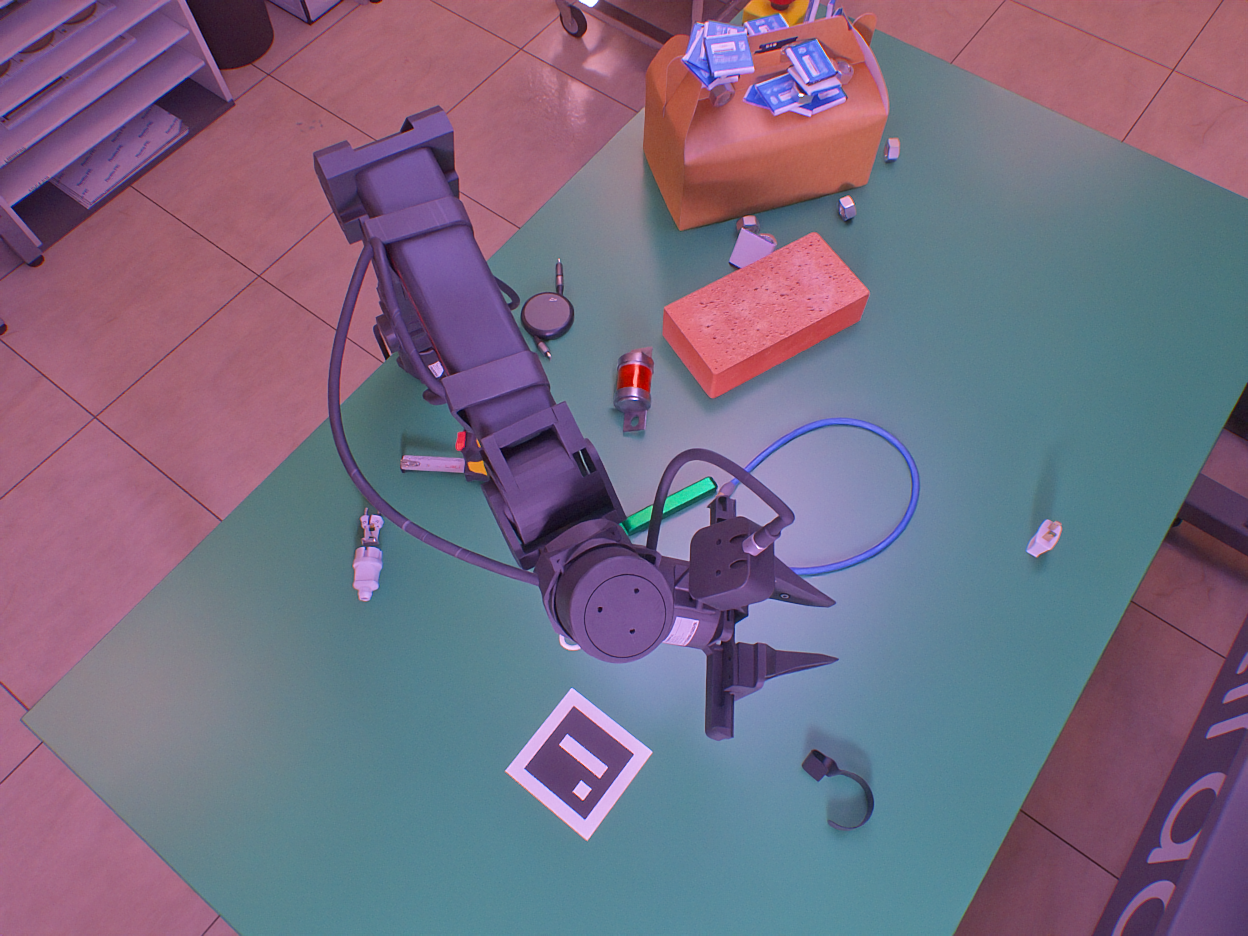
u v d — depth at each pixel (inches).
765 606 34.93
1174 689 63.48
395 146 22.54
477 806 31.88
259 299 79.22
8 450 72.99
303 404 74.51
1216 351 39.71
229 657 34.33
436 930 30.20
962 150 45.05
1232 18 93.06
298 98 89.88
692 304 38.78
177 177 85.53
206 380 75.64
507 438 22.15
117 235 82.55
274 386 75.30
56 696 33.78
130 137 86.08
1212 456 71.35
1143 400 38.69
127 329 78.00
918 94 46.77
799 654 24.59
